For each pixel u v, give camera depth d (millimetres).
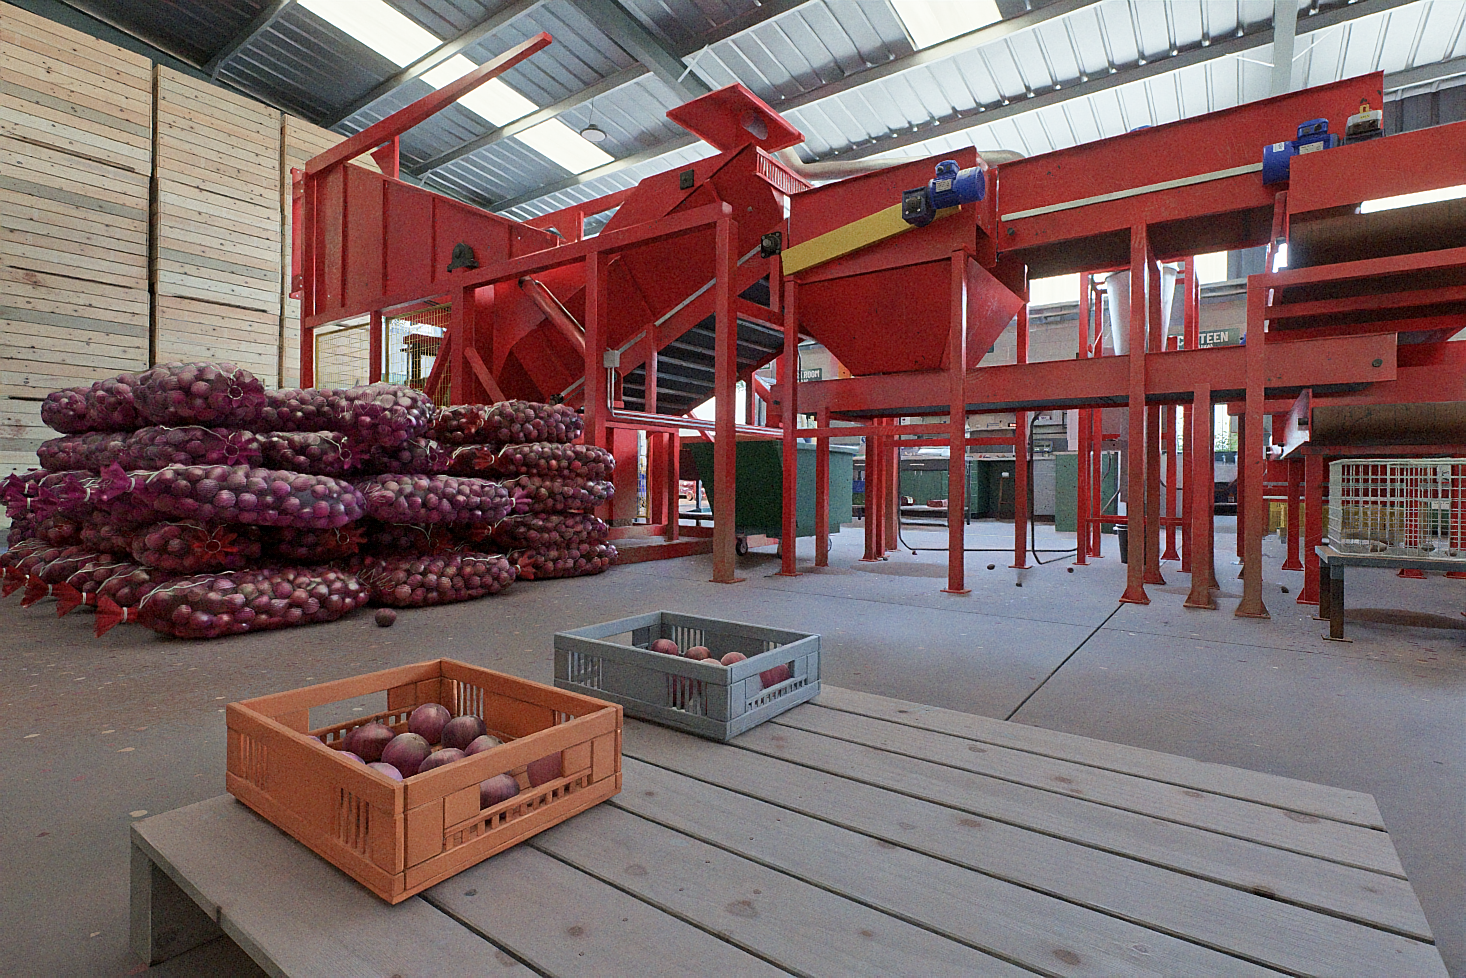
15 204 6781
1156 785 954
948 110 9126
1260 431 2929
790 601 3203
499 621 2697
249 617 2371
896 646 2352
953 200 3427
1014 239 3687
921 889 707
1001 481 10095
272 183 8551
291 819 777
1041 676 2005
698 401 6044
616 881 715
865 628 2634
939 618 2839
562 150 10807
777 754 1049
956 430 3511
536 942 620
